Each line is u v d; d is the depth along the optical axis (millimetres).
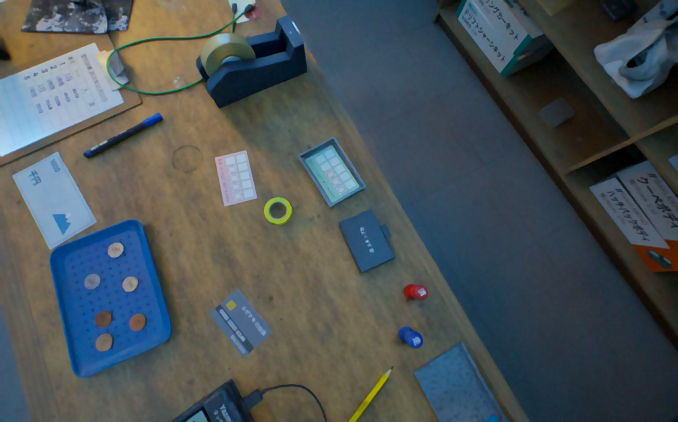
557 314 1381
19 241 472
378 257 477
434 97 1647
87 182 502
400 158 1544
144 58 568
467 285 1395
